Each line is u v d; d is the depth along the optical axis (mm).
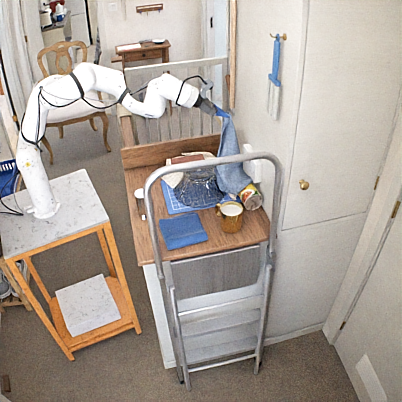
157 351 1980
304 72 980
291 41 960
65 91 1116
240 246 1361
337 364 1859
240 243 1350
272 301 1701
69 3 5423
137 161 1690
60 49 3225
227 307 1639
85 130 3828
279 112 1152
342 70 999
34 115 1205
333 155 1204
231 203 1388
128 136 1939
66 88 1111
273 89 1085
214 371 1881
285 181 1225
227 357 1943
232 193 1498
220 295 1562
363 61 992
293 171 1208
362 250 1546
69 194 1574
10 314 2138
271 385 1801
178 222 1417
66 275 2393
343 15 884
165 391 1795
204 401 1749
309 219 1384
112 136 3706
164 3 3377
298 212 1343
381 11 889
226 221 1347
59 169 3311
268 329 1884
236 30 1326
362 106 1099
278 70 1090
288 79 1037
